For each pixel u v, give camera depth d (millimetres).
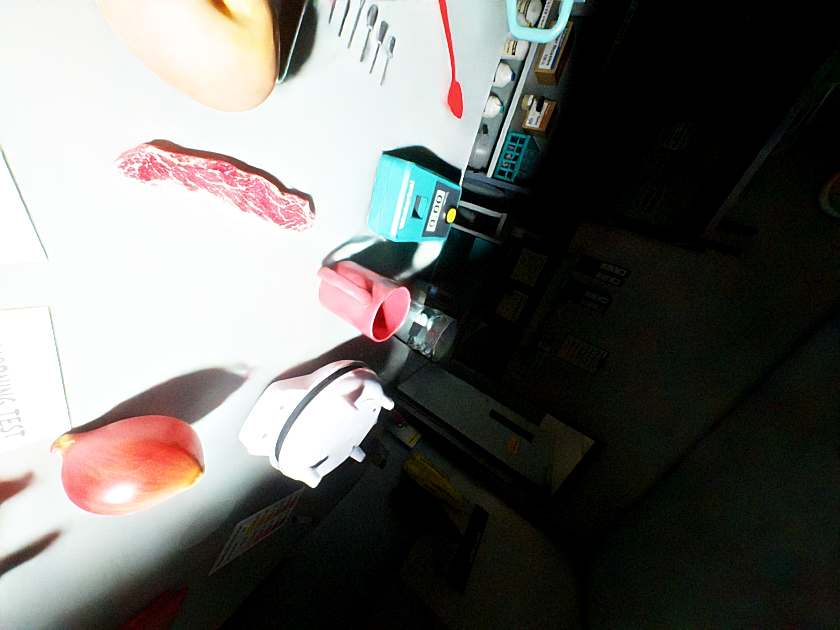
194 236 210
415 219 368
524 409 3640
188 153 186
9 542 197
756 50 1331
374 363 580
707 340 1669
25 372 167
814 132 1302
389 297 389
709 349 1674
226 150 203
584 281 1925
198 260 219
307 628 1551
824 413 1210
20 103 129
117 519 257
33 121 134
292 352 356
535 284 2093
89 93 143
